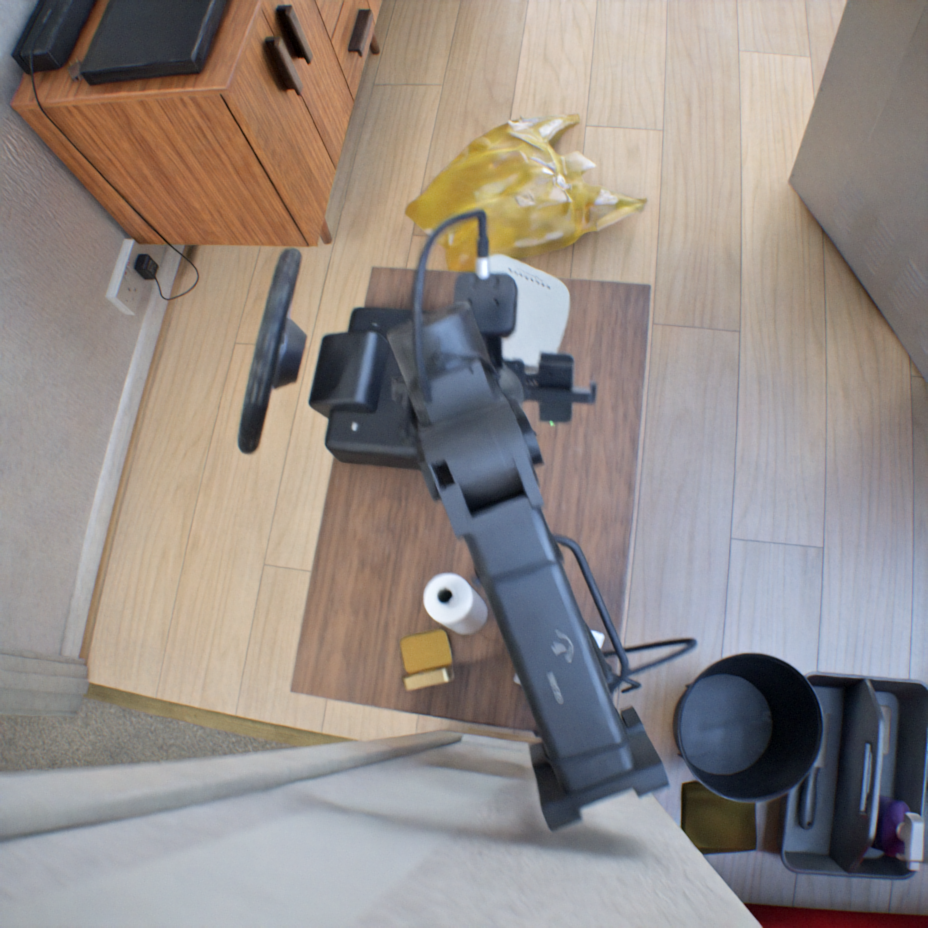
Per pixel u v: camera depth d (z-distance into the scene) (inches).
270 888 12.29
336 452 39.60
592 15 79.53
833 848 52.62
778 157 71.18
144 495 70.28
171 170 57.22
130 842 13.26
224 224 64.10
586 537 38.90
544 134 72.33
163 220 64.54
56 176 57.76
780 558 60.59
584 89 76.57
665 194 71.62
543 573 19.51
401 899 13.02
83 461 65.84
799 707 50.66
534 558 19.50
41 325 58.59
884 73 49.16
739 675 57.76
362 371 38.60
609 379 41.13
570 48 78.48
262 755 25.59
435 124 77.78
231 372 72.64
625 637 60.66
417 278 19.61
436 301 43.94
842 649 57.78
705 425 64.66
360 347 38.96
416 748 42.67
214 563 67.36
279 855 14.70
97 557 68.04
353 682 38.44
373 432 38.96
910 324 60.70
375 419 39.15
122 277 66.79
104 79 48.58
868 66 50.50
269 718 62.73
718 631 59.71
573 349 41.91
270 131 54.50
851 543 60.03
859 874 48.75
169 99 49.14
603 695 19.64
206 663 64.84
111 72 47.90
